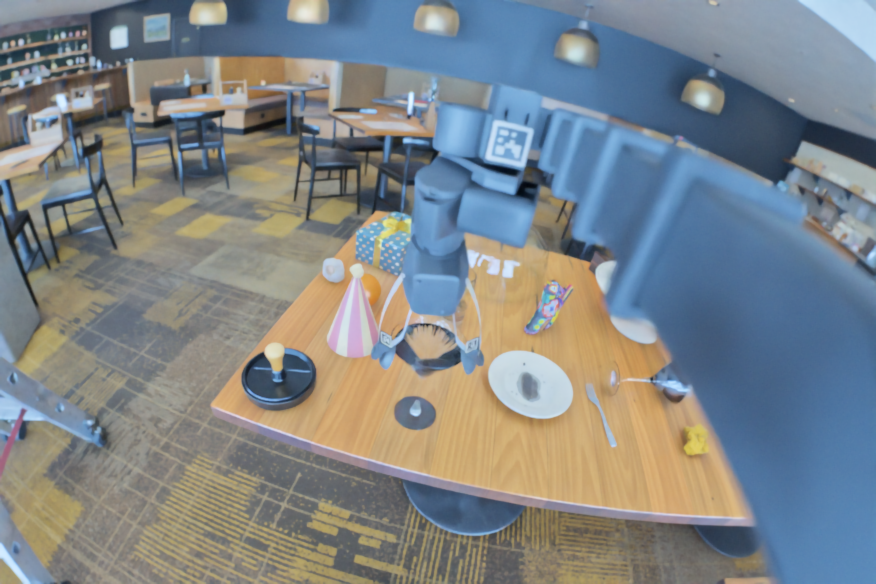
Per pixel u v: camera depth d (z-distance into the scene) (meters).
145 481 0.977
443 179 0.271
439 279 0.300
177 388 1.318
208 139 2.792
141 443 1.081
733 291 0.069
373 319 0.695
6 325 1.054
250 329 1.691
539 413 0.622
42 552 0.633
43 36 4.248
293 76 5.848
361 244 0.937
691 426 0.666
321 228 2.680
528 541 1.104
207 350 1.522
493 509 1.166
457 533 1.085
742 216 0.069
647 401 0.711
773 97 4.530
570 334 0.862
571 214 3.172
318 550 0.970
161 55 5.833
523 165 0.267
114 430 1.080
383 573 0.952
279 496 1.083
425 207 0.264
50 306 1.456
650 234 0.099
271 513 1.029
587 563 1.050
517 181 0.250
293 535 0.989
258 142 4.534
